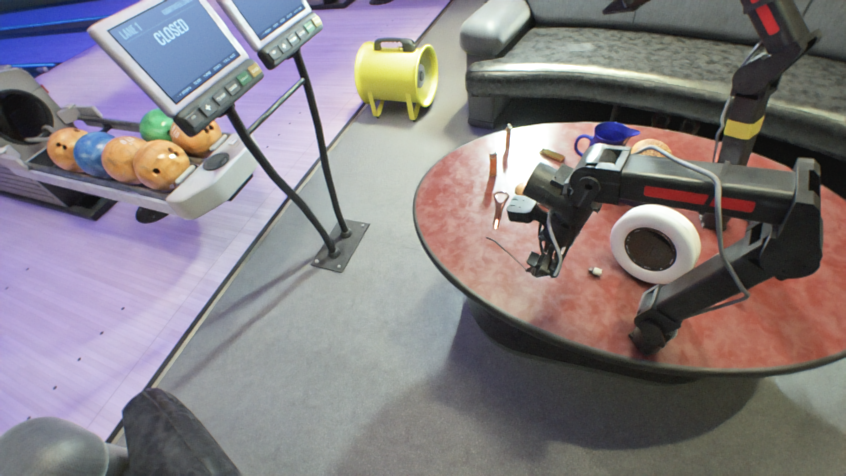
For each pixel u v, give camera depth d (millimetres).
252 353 1416
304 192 1993
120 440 1252
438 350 1331
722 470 974
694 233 675
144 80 789
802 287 740
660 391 1134
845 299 709
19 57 5070
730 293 496
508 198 1022
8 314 1715
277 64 1081
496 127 2142
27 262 1953
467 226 976
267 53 1050
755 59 608
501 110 2130
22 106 2014
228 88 941
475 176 1096
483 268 886
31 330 1629
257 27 1032
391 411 1215
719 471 974
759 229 453
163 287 1689
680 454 1016
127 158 1469
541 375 1224
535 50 1766
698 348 695
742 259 452
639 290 793
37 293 1782
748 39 1573
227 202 2027
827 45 1413
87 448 729
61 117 2013
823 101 1262
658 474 994
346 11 3895
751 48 1568
